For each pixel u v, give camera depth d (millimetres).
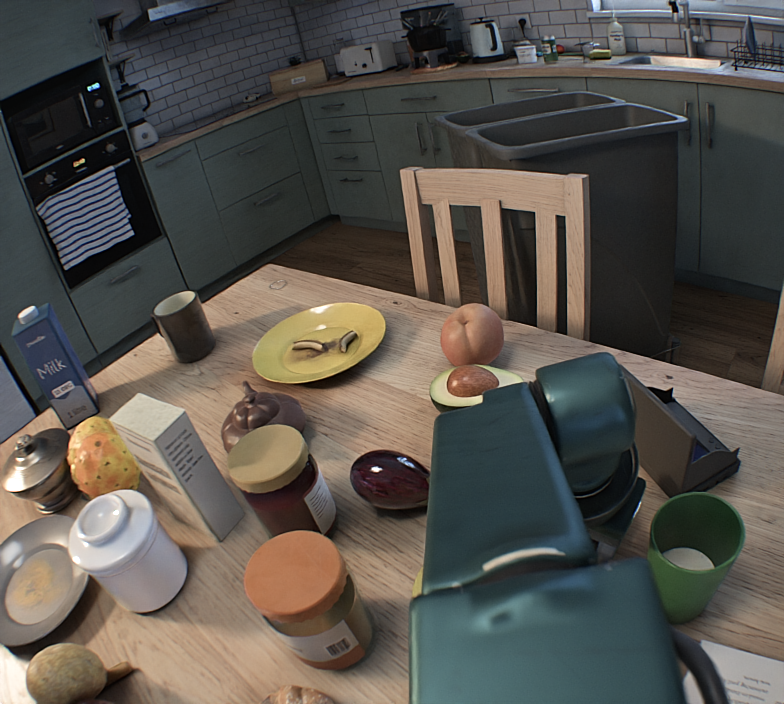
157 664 404
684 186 1828
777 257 1691
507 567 124
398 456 509
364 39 3143
